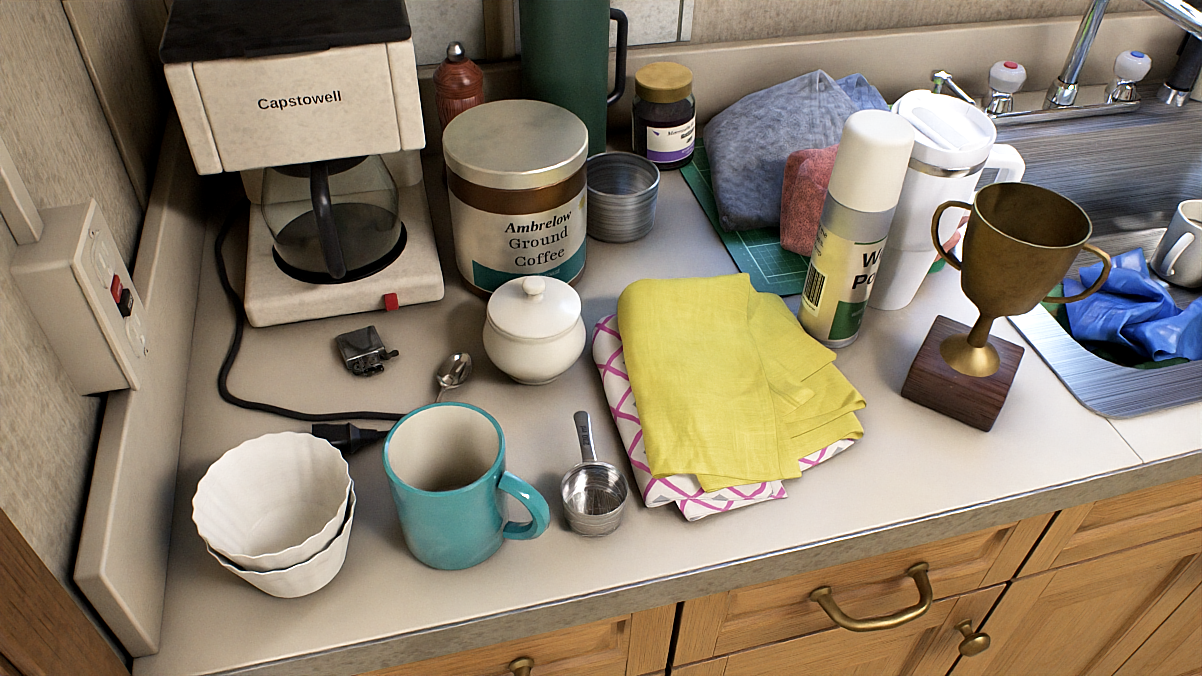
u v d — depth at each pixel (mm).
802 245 865
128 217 733
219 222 908
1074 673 1148
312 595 596
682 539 638
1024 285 627
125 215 726
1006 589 858
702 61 1020
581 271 844
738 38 1045
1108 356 1043
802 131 928
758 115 966
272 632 574
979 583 825
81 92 660
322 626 579
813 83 954
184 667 554
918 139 712
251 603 589
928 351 734
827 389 723
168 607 585
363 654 579
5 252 493
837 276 736
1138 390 757
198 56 604
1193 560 955
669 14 996
